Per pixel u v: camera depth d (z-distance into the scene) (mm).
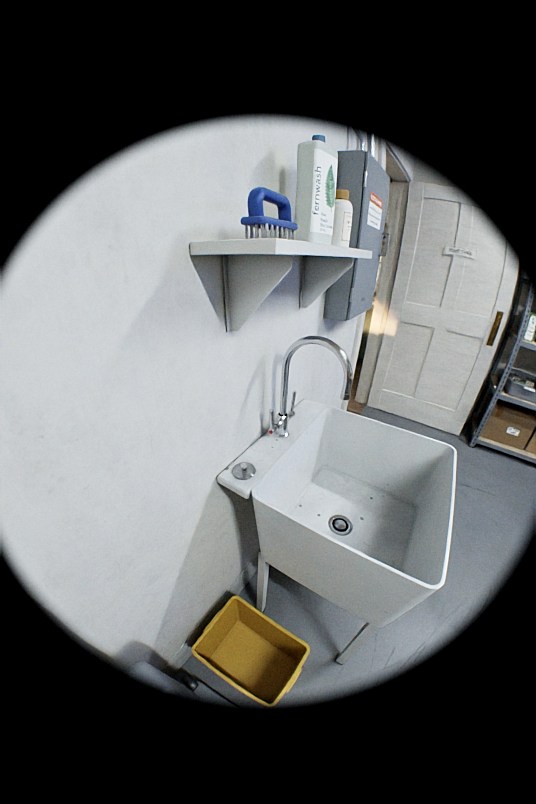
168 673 848
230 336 608
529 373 1975
